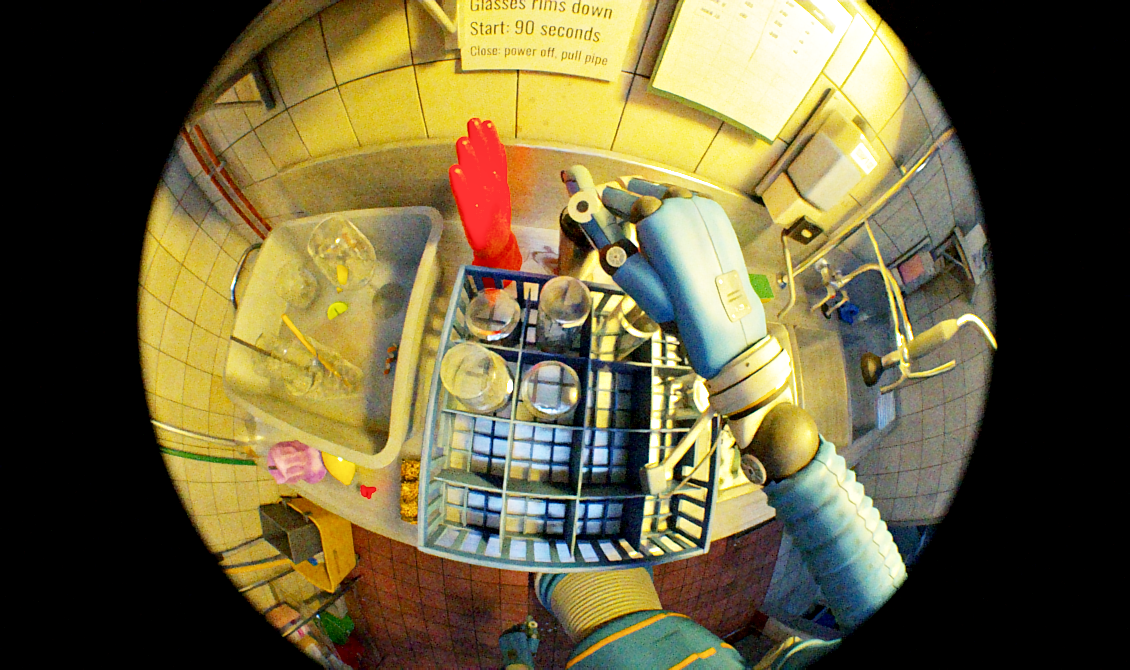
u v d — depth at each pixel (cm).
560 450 38.4
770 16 9.5
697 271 19.1
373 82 21.8
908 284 36.0
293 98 16.9
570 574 73.7
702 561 97.0
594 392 42.6
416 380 34.3
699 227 19.4
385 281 43.9
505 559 22.7
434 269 39.1
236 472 30.5
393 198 43.4
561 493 29.8
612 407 42.1
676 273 19.2
